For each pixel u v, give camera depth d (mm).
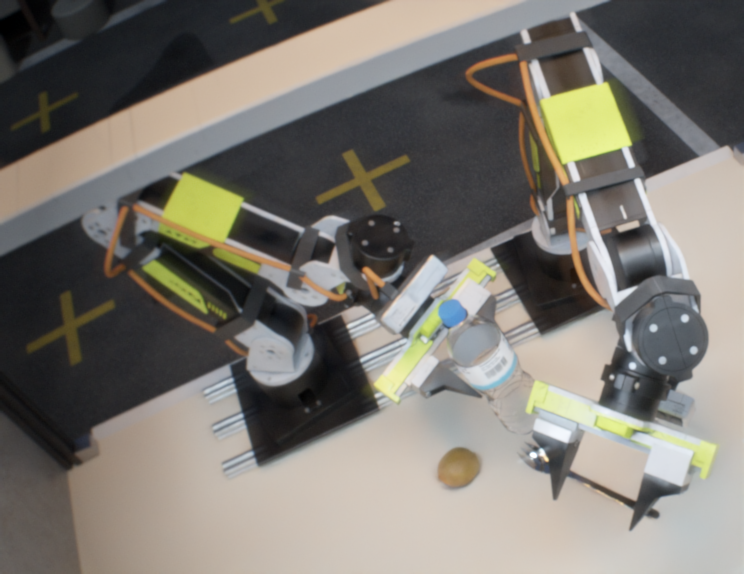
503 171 2746
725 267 1273
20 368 2402
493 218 2620
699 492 1055
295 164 2861
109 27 3636
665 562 1002
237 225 895
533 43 835
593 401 799
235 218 898
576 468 1089
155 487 1108
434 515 1061
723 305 1230
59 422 2266
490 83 3041
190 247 881
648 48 3101
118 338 2445
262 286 1020
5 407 993
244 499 1090
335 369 1160
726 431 1105
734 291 1244
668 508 1045
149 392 2311
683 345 713
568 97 820
